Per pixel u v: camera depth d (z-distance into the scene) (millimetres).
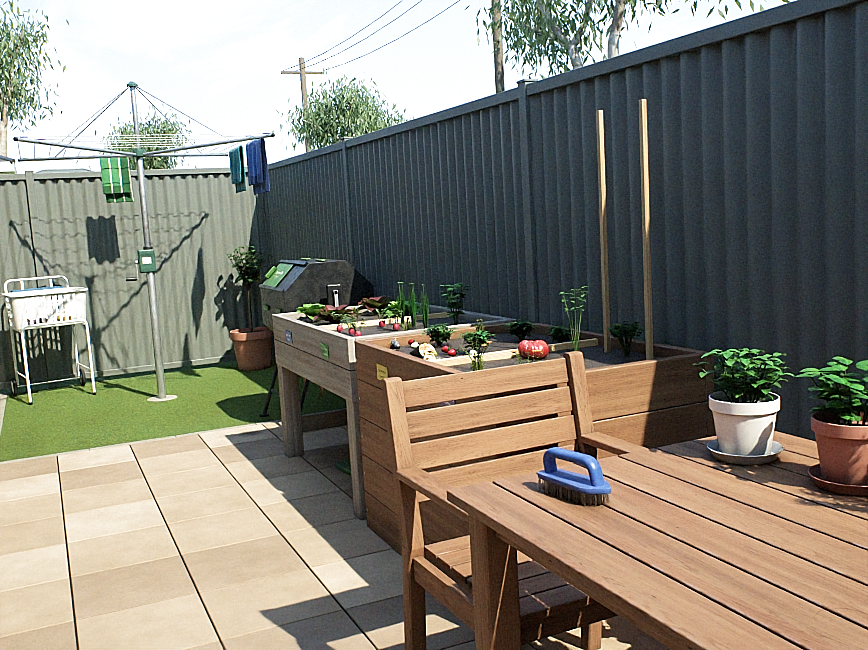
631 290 3218
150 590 3086
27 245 7178
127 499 4150
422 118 4654
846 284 2359
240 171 6845
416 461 2217
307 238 6881
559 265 3644
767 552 1291
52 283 7301
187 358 7815
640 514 1478
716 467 1713
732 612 1111
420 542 2177
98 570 3296
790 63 2454
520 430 2351
